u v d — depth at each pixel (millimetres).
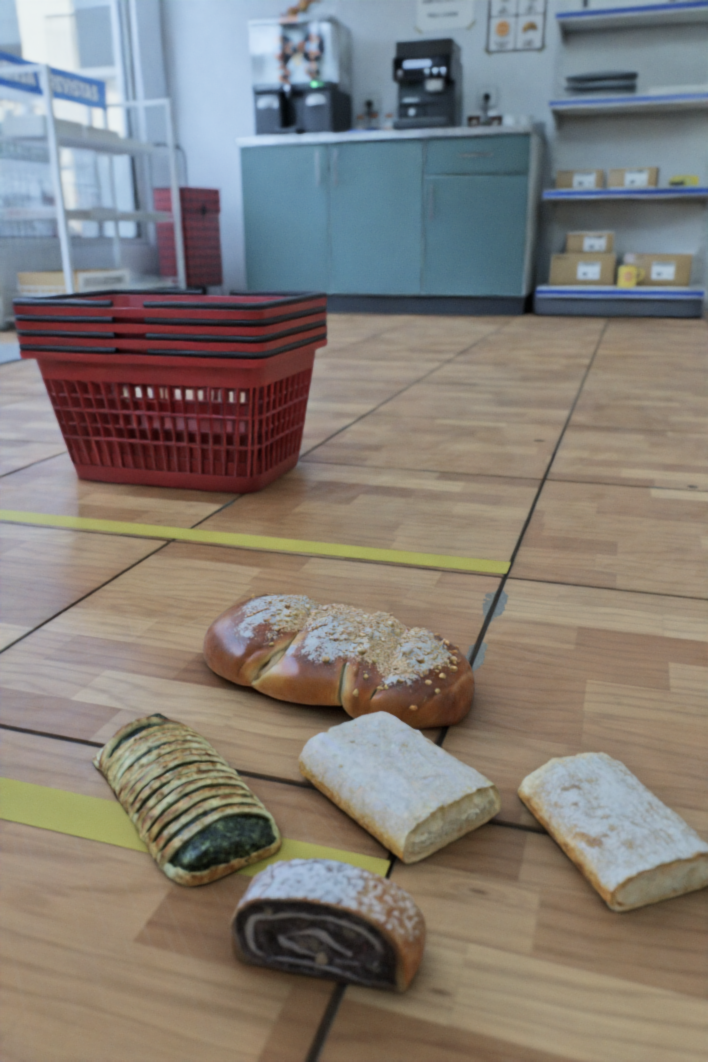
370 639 722
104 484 1404
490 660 810
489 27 4371
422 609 923
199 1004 449
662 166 4278
